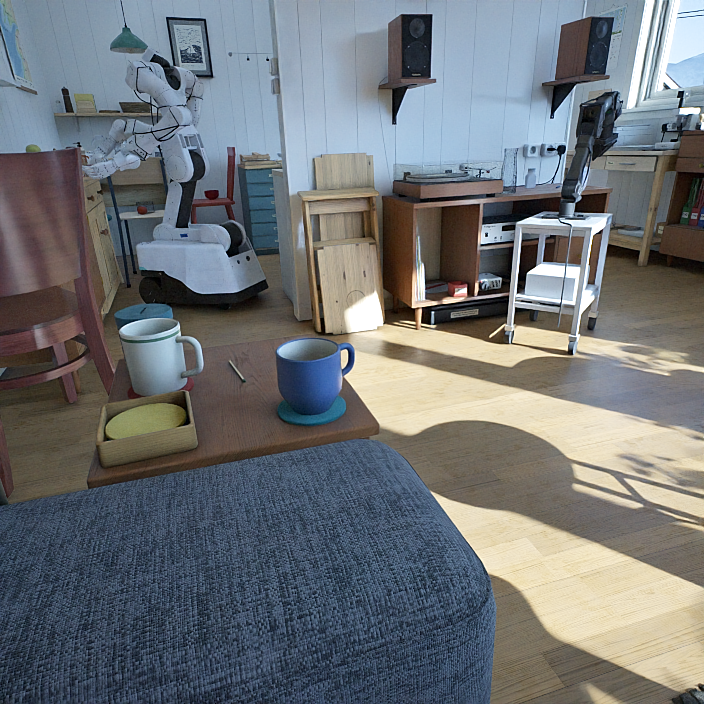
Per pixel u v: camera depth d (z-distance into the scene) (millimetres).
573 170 2231
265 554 412
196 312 3018
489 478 1472
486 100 2710
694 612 1058
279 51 2339
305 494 481
